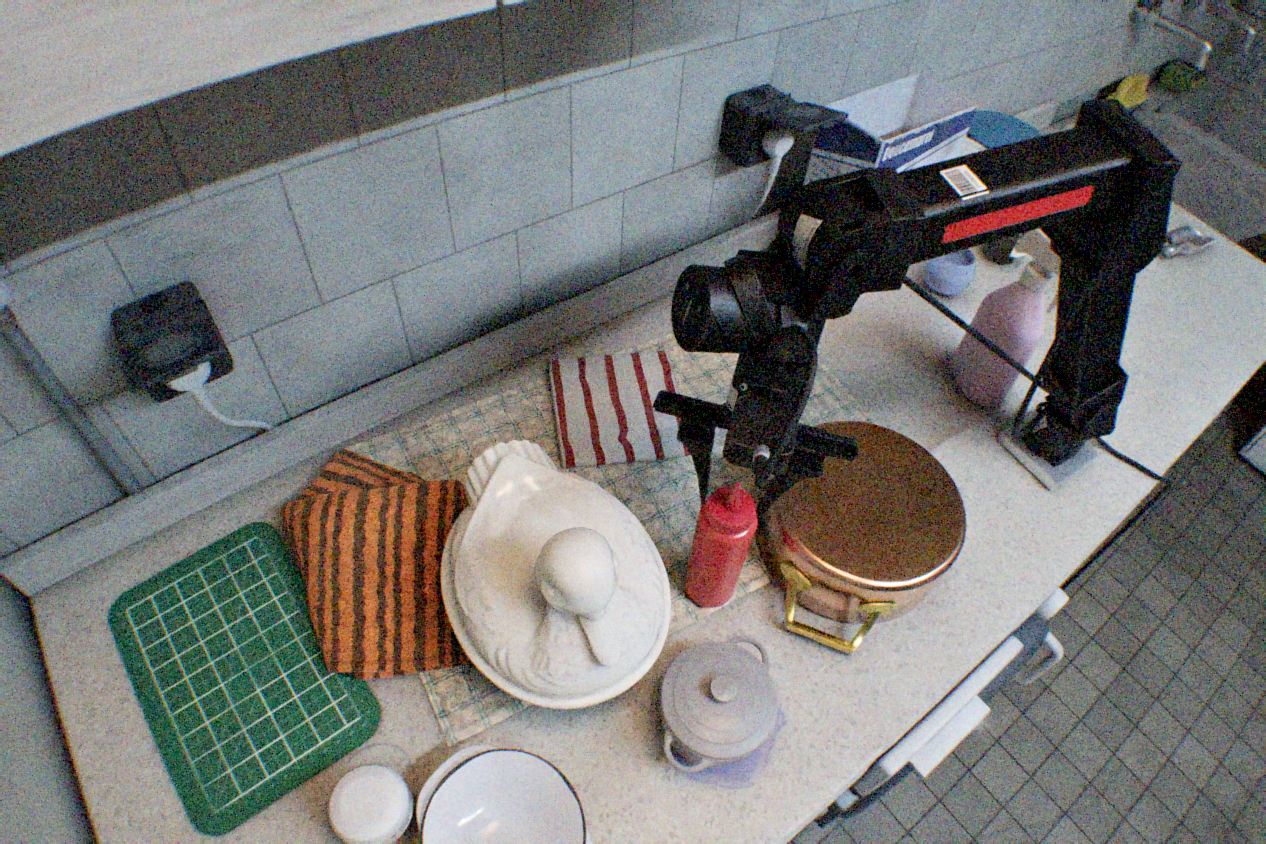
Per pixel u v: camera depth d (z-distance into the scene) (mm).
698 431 595
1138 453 891
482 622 578
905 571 670
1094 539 806
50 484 655
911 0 964
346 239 696
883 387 927
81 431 617
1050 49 1294
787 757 641
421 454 808
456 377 859
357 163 650
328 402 818
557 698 574
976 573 770
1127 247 537
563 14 674
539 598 581
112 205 537
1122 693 1634
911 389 929
